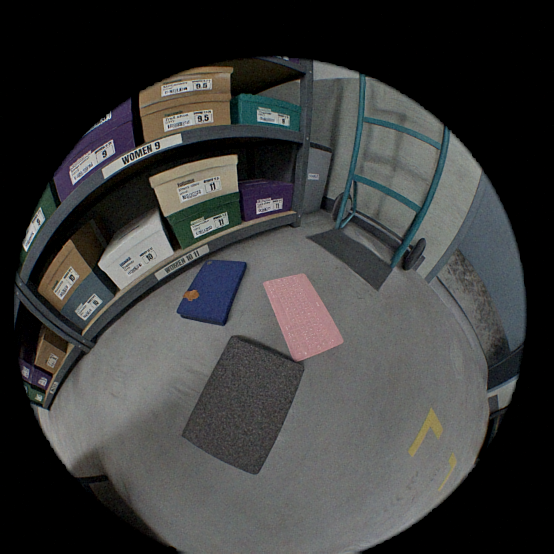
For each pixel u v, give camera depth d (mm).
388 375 273
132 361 282
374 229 605
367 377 277
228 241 467
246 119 152
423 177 188
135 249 285
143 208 410
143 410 218
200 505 96
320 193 643
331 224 667
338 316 364
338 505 97
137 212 401
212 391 246
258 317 362
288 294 392
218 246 456
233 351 292
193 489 125
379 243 607
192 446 195
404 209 389
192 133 126
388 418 214
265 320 358
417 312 373
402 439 170
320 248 526
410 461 117
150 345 312
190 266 472
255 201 435
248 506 114
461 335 299
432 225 304
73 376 185
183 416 230
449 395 186
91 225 171
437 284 472
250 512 101
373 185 327
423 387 234
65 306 139
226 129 156
